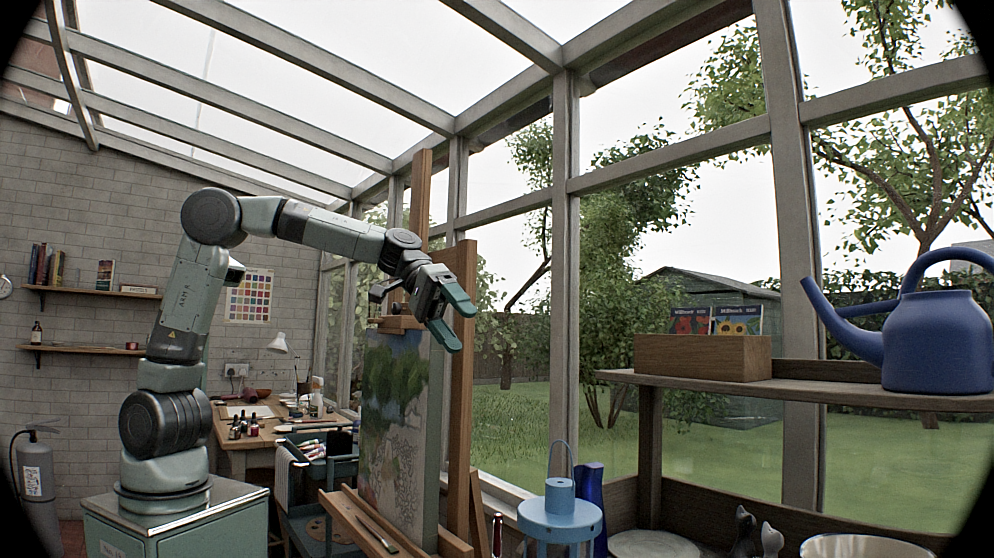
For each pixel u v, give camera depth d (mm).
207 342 932
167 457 698
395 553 967
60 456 2363
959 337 468
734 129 951
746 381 689
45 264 2325
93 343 2552
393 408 1135
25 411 2271
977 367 452
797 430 789
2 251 2268
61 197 2497
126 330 2670
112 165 2684
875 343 571
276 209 785
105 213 2646
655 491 898
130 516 634
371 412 1246
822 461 761
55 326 2432
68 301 2488
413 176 1271
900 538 567
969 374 455
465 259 1068
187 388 757
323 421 2309
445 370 1804
